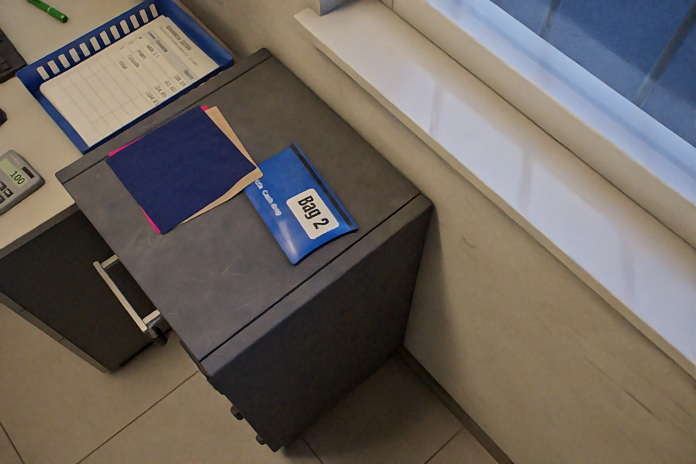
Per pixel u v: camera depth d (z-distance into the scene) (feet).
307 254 3.114
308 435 5.427
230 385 3.100
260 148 3.422
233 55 4.270
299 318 3.086
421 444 5.378
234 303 2.997
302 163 3.327
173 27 4.273
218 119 3.512
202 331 2.933
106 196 3.291
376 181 3.310
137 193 3.285
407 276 3.919
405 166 3.275
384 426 5.453
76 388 5.652
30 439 5.450
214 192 3.280
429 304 4.307
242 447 5.389
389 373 5.672
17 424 5.512
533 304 3.084
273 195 3.220
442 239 3.470
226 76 3.668
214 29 4.350
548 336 3.168
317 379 4.246
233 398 3.283
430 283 4.041
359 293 3.476
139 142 3.439
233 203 3.260
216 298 3.010
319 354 3.821
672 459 2.937
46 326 4.470
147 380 5.676
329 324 3.510
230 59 3.970
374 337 4.512
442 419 5.474
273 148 3.421
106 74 4.082
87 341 4.972
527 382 3.766
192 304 2.998
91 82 4.052
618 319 2.571
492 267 3.192
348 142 3.432
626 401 2.942
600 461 3.624
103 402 5.589
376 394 5.584
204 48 4.273
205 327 2.942
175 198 3.266
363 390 5.603
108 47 4.195
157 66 4.108
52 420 5.523
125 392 5.628
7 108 4.079
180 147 3.419
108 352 5.326
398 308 4.375
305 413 4.763
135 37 4.232
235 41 4.162
